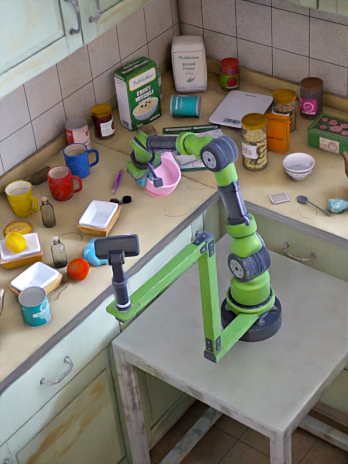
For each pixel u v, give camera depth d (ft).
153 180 8.521
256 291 8.005
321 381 7.810
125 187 9.688
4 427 7.973
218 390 7.830
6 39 7.759
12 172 9.818
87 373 8.742
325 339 8.185
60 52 8.334
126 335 8.437
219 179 7.625
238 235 7.762
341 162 9.705
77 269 8.479
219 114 10.540
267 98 10.722
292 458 10.408
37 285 8.463
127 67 10.256
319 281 8.779
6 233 9.186
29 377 8.024
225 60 10.930
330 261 9.095
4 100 9.435
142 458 9.337
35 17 7.945
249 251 7.818
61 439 8.769
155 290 6.675
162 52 11.327
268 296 8.202
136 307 6.490
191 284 8.901
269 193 9.392
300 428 10.726
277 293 8.699
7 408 7.918
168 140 7.985
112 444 9.575
